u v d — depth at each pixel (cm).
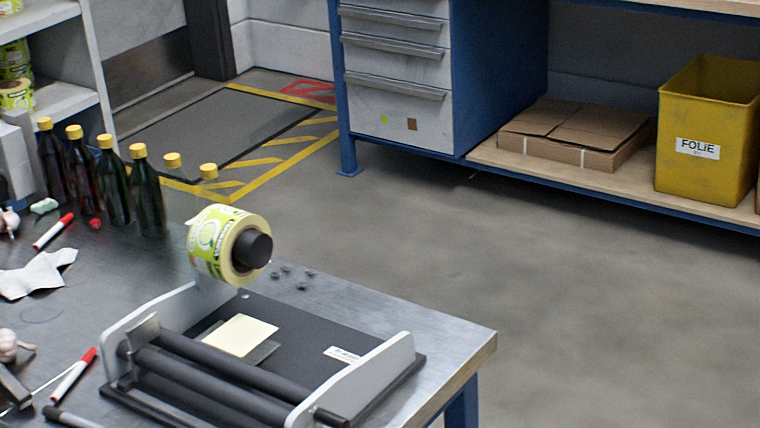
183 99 502.0
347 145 411.5
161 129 471.3
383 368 158.4
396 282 346.1
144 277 196.9
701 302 322.0
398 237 371.5
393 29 371.8
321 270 356.5
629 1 313.2
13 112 221.9
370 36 379.7
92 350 175.3
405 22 362.9
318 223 385.1
